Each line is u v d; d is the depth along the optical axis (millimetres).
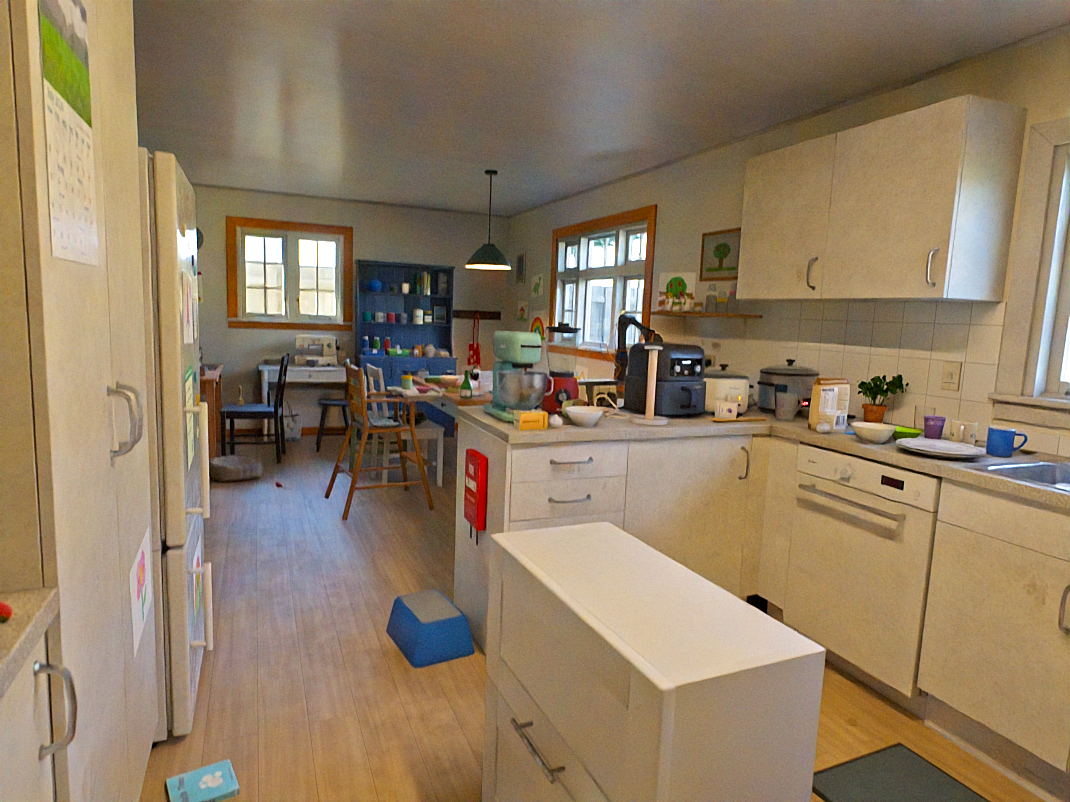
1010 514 1928
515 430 2396
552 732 1386
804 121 3413
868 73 2813
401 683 2373
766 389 3104
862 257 2705
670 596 1369
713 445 2708
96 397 1204
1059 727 1817
